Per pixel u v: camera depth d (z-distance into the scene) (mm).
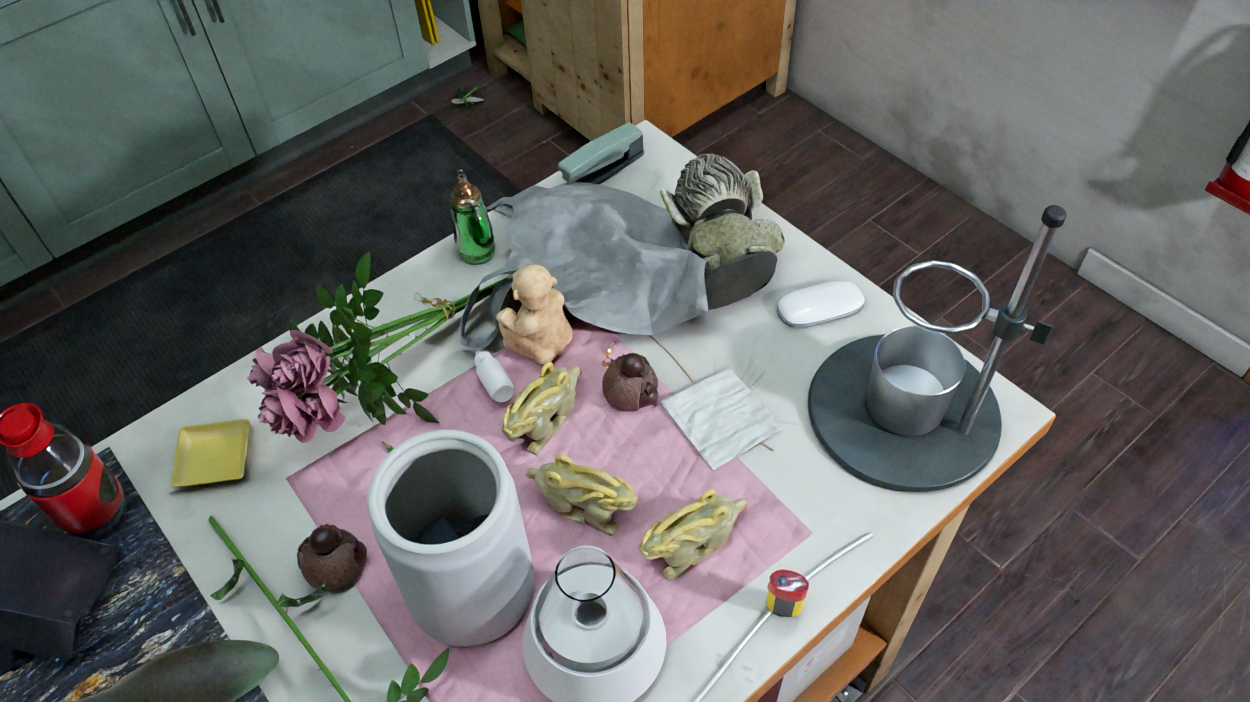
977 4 2325
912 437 1195
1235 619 1952
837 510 1153
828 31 2745
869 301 1342
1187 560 2031
